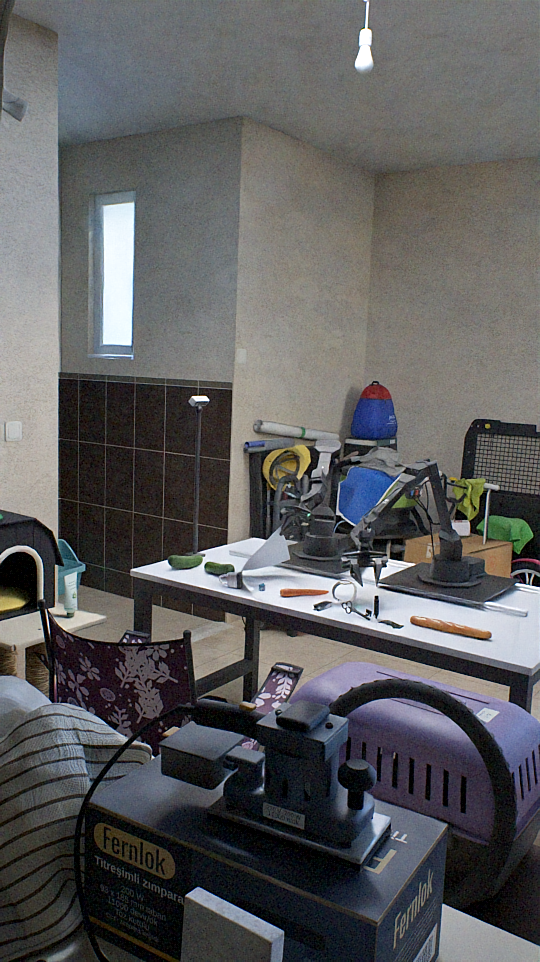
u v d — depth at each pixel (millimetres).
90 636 4471
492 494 5186
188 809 945
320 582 2893
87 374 5221
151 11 3090
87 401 5246
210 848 872
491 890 1451
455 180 5236
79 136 4896
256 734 919
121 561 5212
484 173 5125
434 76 3657
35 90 3278
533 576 4859
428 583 2826
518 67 3512
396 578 2886
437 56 3422
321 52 3427
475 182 5164
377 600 2487
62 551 5465
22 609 3049
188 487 4823
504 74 3601
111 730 1121
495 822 1388
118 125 4629
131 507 5112
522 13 2984
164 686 2088
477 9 2964
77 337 5249
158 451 4933
